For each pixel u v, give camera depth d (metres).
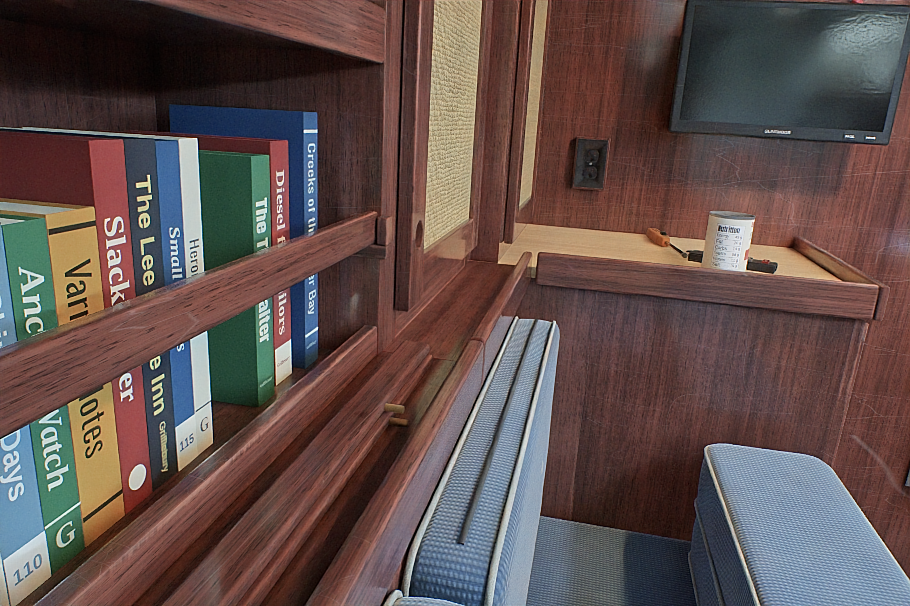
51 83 0.542
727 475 0.996
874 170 1.435
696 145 1.501
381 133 0.630
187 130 0.609
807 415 1.122
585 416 1.210
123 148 0.368
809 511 0.911
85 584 0.297
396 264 0.715
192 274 0.447
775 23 1.306
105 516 0.387
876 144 1.325
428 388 0.619
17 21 0.497
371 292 0.675
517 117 1.144
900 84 1.287
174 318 0.339
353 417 0.499
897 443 1.576
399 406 0.530
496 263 1.167
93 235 0.353
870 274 1.492
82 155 0.345
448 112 0.836
